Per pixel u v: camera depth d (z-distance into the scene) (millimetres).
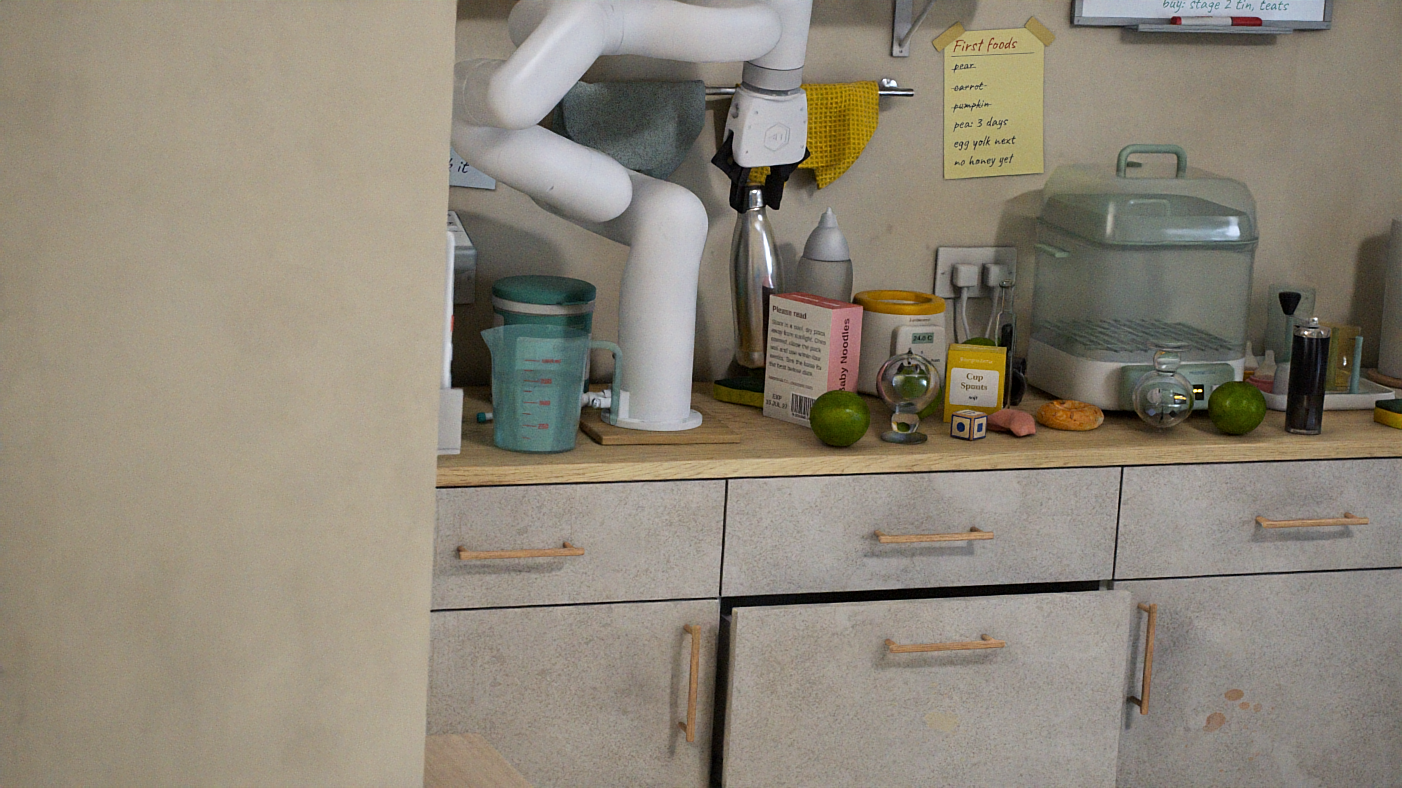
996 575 4396
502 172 4183
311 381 2213
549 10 4113
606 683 4240
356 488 2239
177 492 2198
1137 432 4516
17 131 2114
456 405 2302
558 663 4212
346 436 2229
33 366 2149
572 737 4239
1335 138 4977
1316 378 4539
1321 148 4972
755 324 4508
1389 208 5033
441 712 4172
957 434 4415
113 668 2208
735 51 4260
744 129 4395
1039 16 4773
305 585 2241
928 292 4804
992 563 4391
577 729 4239
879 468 4302
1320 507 4542
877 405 4600
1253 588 4533
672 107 4529
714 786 4762
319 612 2249
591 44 4123
